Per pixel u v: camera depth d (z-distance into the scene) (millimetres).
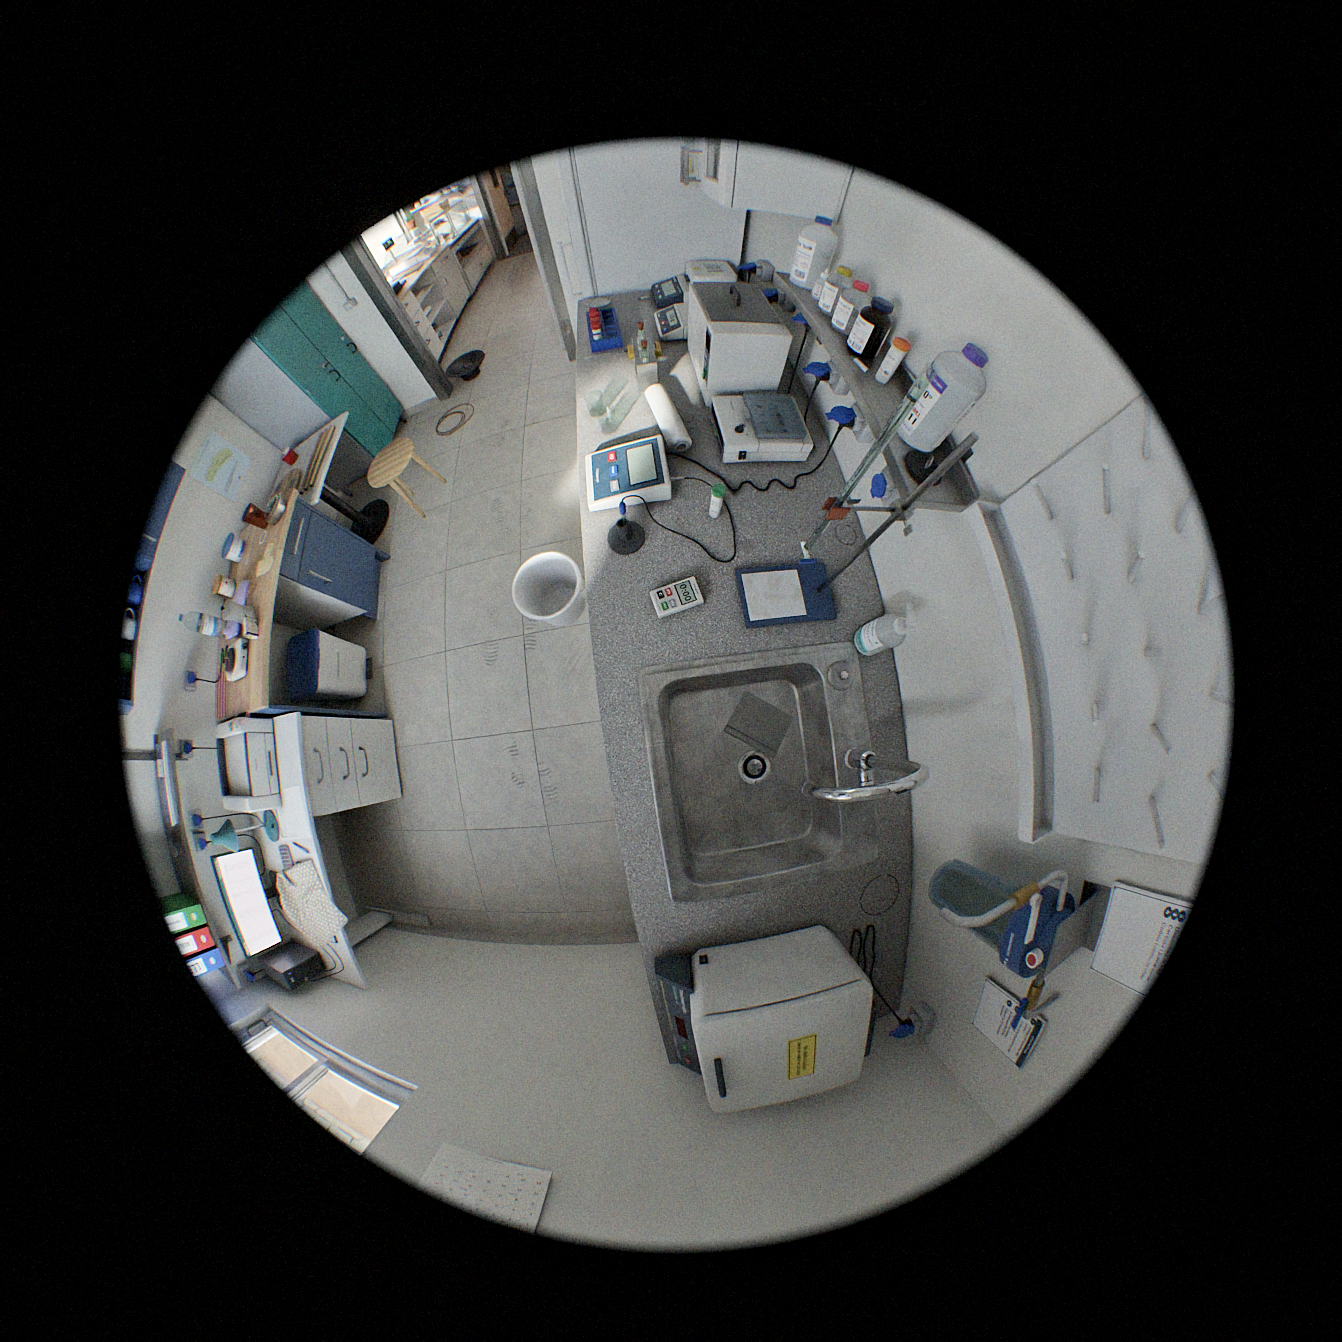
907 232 212
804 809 1002
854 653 859
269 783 935
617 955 1479
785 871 823
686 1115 560
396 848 1693
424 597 1798
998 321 215
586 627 1782
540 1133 463
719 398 829
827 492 896
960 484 473
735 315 639
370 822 1702
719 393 853
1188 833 102
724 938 811
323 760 1161
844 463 879
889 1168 223
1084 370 131
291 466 1113
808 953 684
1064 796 348
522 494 1840
